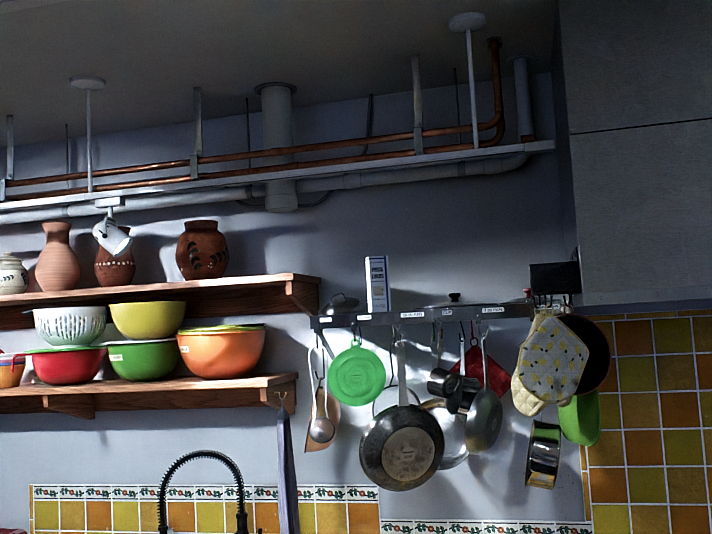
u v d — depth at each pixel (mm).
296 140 2449
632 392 2116
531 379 1581
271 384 2139
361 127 2393
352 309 2099
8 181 2314
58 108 2326
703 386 2068
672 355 2095
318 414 2090
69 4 1605
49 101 2252
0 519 2643
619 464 2110
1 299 2363
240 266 2469
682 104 1564
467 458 2233
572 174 1619
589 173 1602
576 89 1623
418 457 1962
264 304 2415
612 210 1584
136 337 2293
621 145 1589
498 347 2232
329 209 2402
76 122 2488
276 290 2408
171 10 1664
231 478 2425
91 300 2584
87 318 2368
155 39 1823
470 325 2258
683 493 2062
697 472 2057
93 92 2192
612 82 1604
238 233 2479
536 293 1662
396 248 2335
